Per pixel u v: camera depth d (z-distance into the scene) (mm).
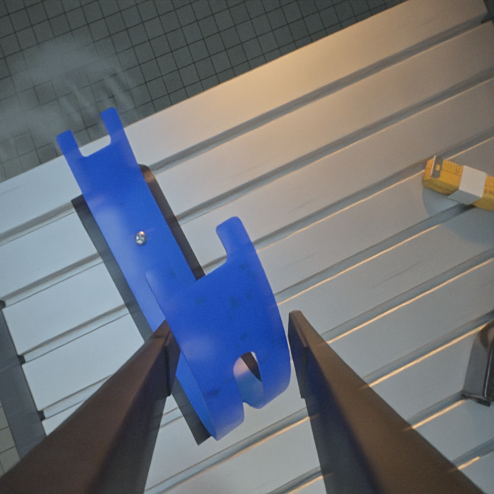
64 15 1177
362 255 440
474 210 438
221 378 137
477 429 424
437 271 431
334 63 439
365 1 1230
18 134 1151
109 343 409
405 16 446
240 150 427
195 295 127
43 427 402
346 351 421
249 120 430
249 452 410
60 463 66
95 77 1172
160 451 406
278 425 425
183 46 1192
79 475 63
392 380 422
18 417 403
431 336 427
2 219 410
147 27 1188
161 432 407
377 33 443
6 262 408
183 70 1187
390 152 436
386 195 433
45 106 1159
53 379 404
